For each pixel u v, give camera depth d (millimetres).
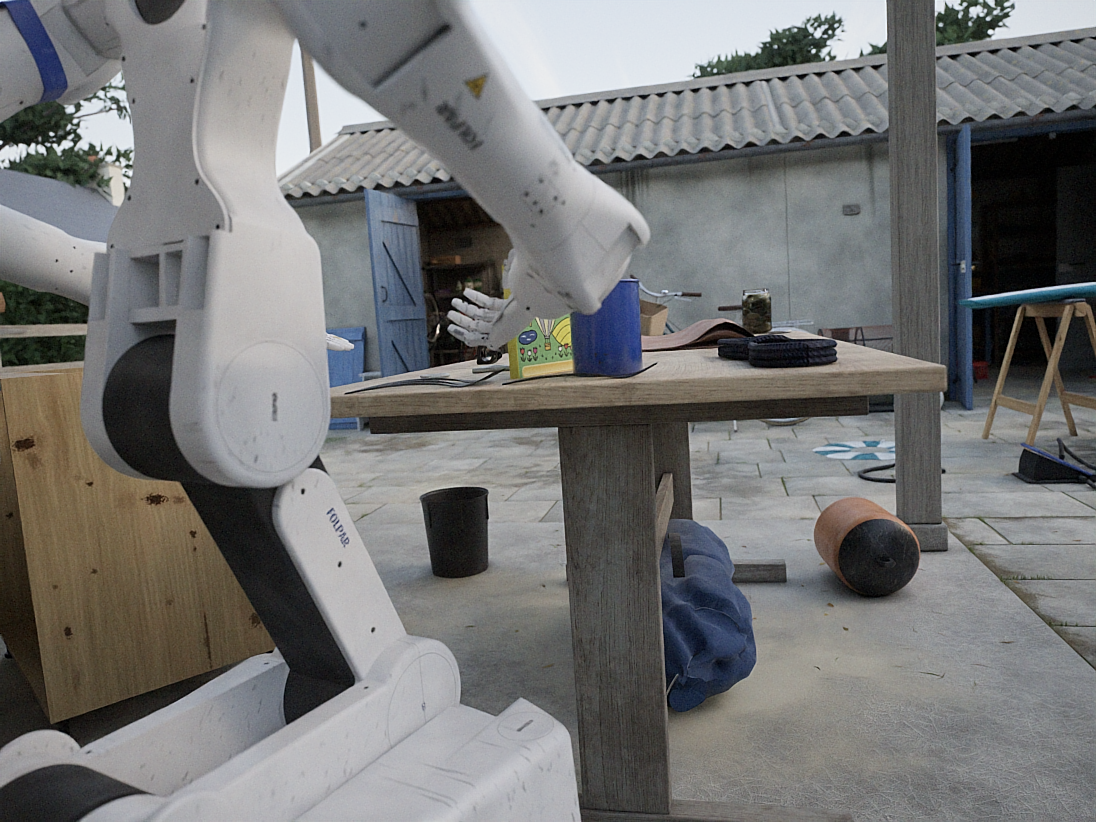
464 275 11103
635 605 1190
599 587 1199
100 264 794
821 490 3542
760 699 1682
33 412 1577
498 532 3196
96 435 770
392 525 3433
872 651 1876
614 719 1220
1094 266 7687
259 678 929
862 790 1345
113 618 1688
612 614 1200
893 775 1382
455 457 5150
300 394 774
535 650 2013
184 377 694
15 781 685
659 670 1195
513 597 2419
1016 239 9587
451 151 530
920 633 1959
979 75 6931
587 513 1188
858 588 2206
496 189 569
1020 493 3253
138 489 1712
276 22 769
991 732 1496
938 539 2573
